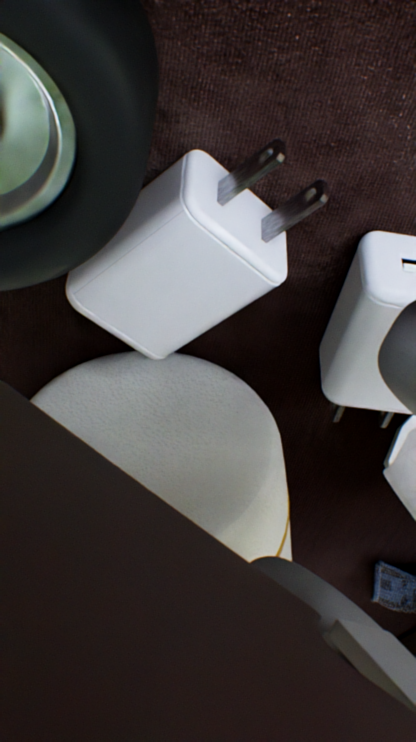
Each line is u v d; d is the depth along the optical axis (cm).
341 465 24.6
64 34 9.7
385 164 16.3
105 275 16.1
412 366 13.4
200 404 19.1
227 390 19.4
